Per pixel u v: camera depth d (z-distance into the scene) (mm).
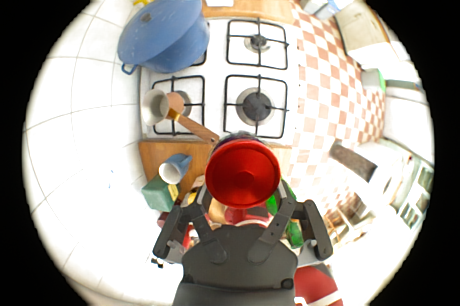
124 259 206
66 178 89
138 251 302
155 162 419
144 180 442
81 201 126
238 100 370
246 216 381
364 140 1140
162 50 156
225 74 341
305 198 1573
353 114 1031
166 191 346
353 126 1095
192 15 120
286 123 391
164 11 99
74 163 120
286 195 103
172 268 531
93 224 144
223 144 114
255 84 349
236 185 114
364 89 831
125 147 326
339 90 952
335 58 778
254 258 51
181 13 112
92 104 158
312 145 1260
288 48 281
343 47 645
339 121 1106
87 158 166
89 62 88
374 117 952
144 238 370
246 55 310
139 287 183
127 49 137
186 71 338
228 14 220
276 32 257
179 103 319
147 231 406
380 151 773
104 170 230
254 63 320
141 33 121
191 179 437
